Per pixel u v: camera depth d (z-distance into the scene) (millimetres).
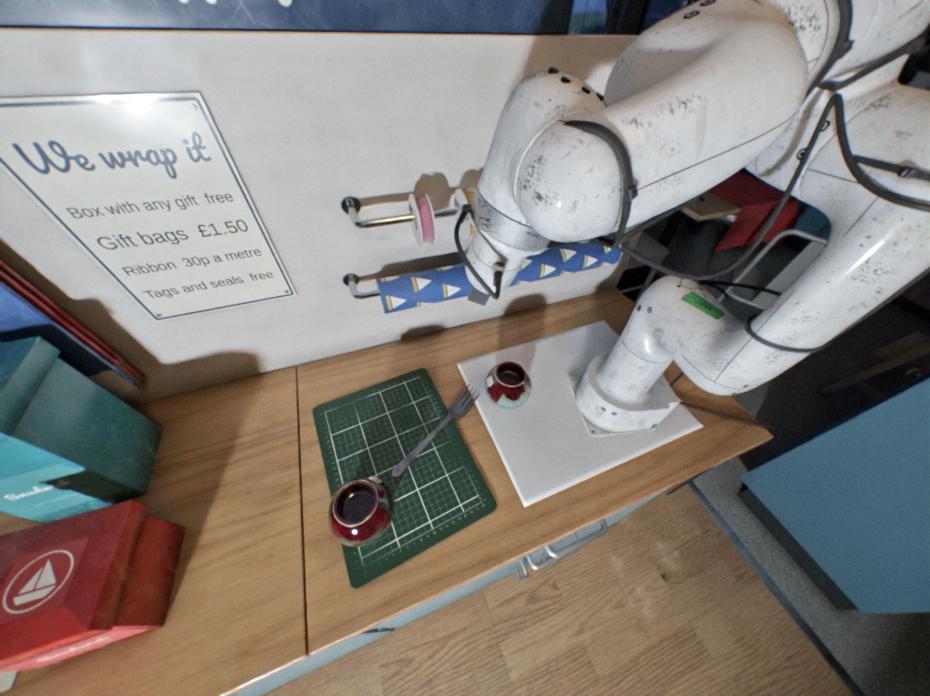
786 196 244
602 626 1084
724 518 1325
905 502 903
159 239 407
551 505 487
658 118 166
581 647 1048
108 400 453
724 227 2777
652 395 536
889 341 2068
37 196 341
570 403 608
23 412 342
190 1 292
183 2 291
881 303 271
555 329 739
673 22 197
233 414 566
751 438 575
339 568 425
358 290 572
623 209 191
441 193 500
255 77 338
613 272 804
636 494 503
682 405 615
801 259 1338
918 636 1100
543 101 197
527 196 201
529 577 1166
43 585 317
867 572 1023
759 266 2590
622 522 1299
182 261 435
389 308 527
